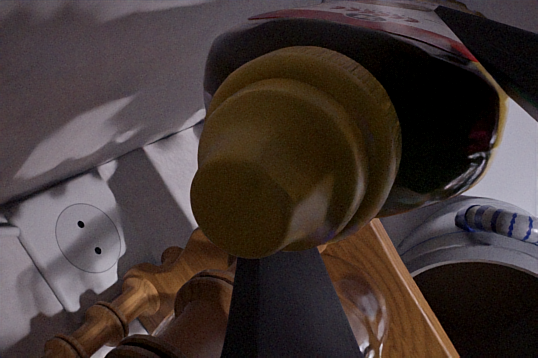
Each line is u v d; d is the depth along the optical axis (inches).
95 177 13.46
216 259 10.83
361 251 9.30
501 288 16.84
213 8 7.85
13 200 11.48
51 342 9.60
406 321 9.38
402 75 3.26
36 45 5.24
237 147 2.45
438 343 9.24
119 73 8.01
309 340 3.72
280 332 3.53
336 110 2.69
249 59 3.65
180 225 15.79
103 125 10.54
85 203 12.77
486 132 3.54
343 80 2.77
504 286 16.77
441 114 3.34
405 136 3.34
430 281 17.91
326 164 2.59
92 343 10.14
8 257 10.74
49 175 11.56
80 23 5.44
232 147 2.46
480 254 11.66
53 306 11.06
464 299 17.56
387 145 2.83
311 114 2.59
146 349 4.36
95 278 11.92
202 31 8.68
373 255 9.22
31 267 11.09
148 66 8.66
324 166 2.59
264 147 2.45
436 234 13.62
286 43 3.46
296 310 3.79
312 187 2.53
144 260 13.46
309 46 3.13
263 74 2.90
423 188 3.62
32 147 8.69
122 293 12.36
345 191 2.67
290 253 4.10
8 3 4.14
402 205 3.74
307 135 2.58
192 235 10.91
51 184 12.62
